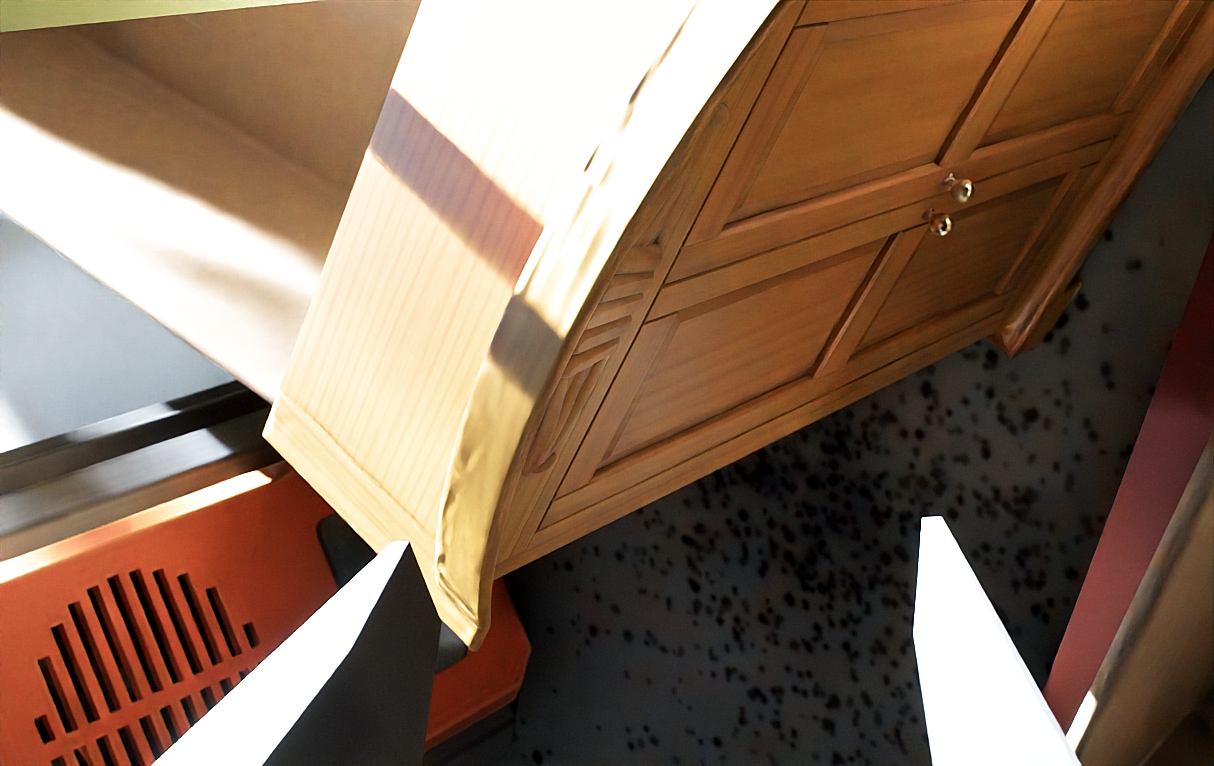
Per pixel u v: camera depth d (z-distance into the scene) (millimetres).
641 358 172
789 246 182
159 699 300
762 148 160
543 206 158
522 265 162
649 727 371
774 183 170
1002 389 297
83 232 339
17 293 485
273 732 121
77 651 291
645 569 360
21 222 340
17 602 286
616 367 169
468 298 167
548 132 156
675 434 199
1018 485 300
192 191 368
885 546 321
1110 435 287
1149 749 268
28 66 407
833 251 194
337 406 183
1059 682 256
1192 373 216
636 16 146
